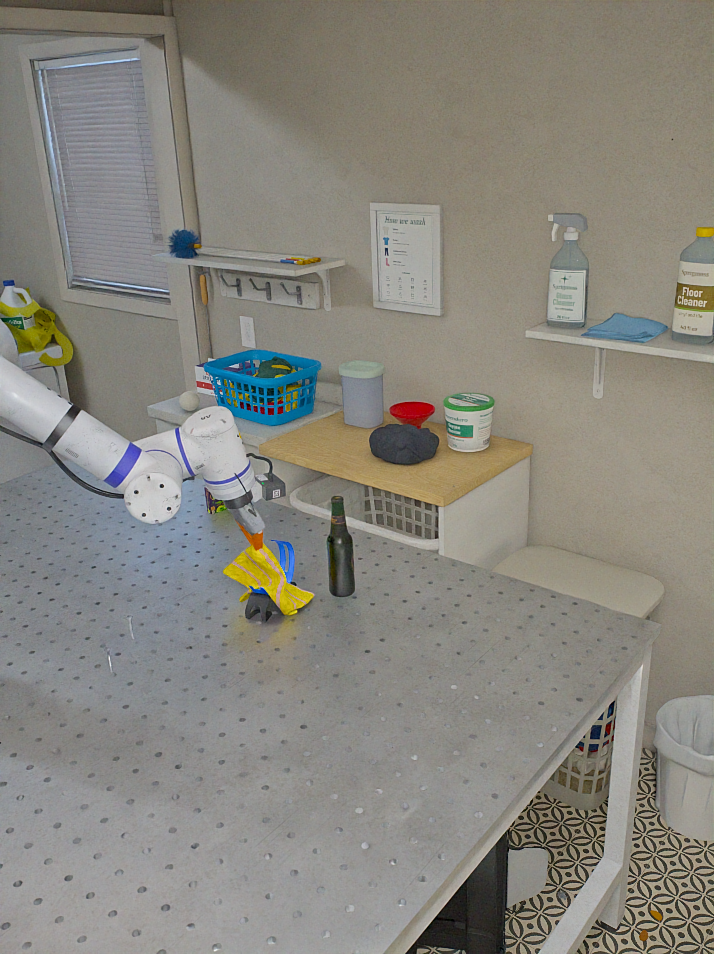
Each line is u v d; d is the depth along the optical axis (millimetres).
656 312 2254
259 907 1208
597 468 2511
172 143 3116
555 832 2410
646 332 2116
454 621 1856
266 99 2853
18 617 1943
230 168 3057
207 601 1976
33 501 2534
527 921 2152
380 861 1273
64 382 4044
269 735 1540
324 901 1213
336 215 2823
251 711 1604
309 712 1595
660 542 2459
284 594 1884
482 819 1340
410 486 2344
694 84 2024
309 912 1197
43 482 2665
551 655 1736
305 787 1418
